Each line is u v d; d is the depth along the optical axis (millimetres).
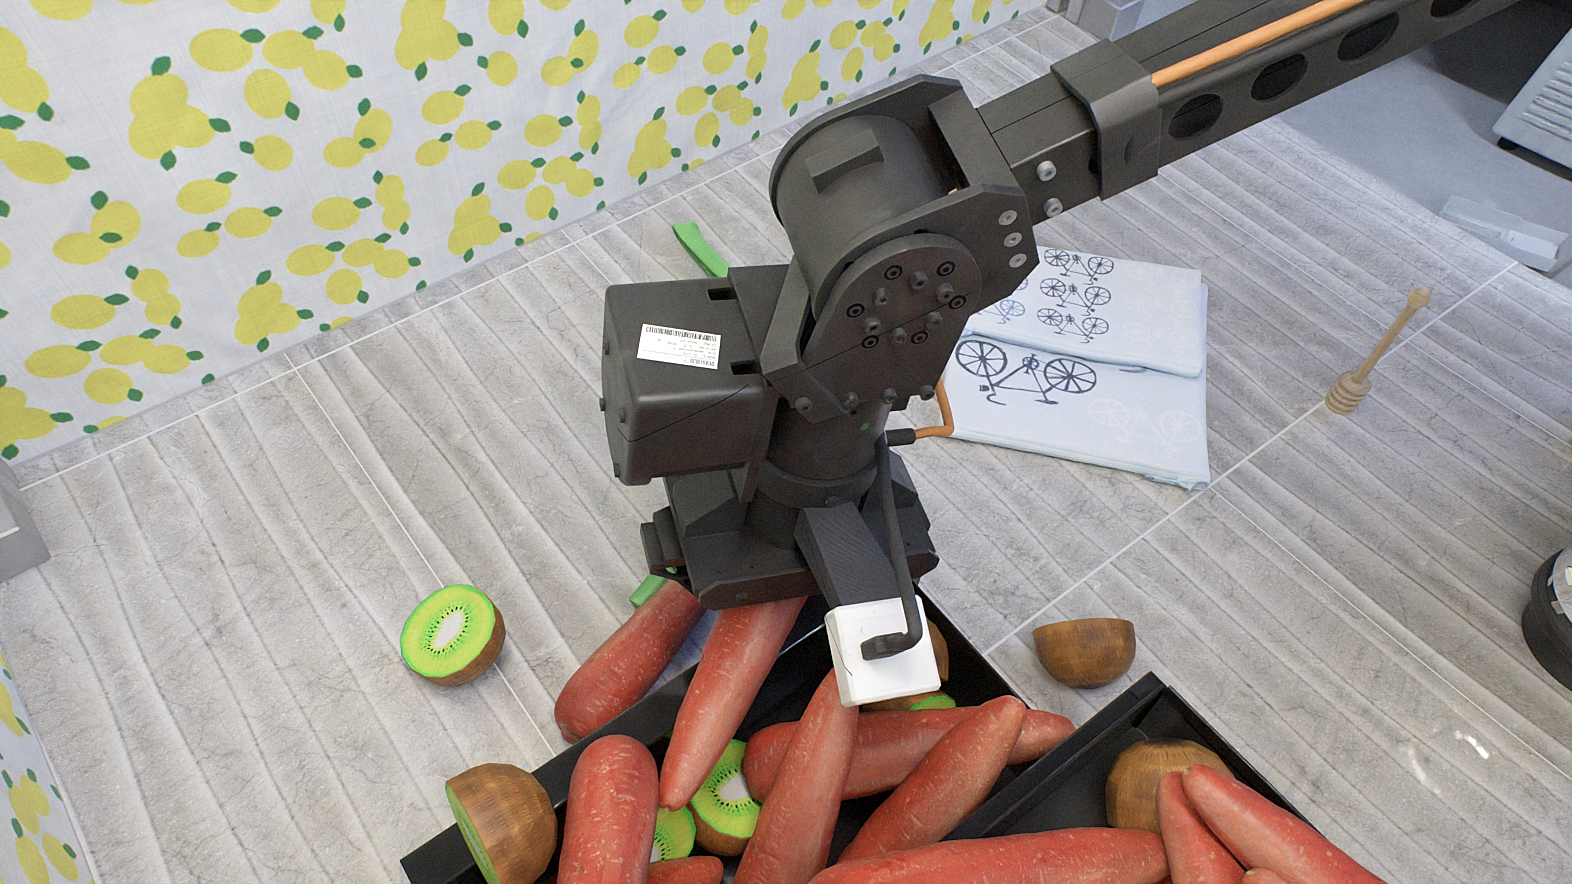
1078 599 677
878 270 344
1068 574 688
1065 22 1050
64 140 592
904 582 384
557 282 821
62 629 641
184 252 674
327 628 646
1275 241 878
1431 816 608
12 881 476
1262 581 691
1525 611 681
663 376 386
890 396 395
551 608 659
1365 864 591
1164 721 500
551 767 506
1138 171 367
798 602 532
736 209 878
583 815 456
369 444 726
